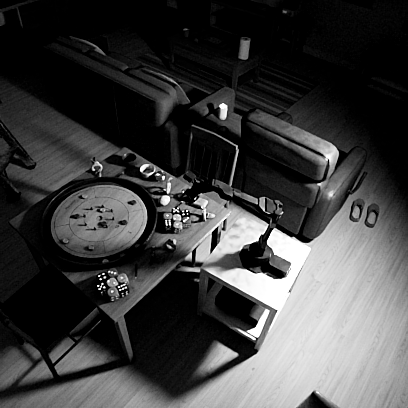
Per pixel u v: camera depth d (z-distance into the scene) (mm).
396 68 4398
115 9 5694
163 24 6016
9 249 2795
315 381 2230
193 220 2139
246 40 4073
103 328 2408
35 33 4699
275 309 1907
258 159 2677
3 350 2252
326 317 2541
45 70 3802
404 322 2528
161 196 2182
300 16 5103
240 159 2894
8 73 4697
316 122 4209
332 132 4090
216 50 4365
